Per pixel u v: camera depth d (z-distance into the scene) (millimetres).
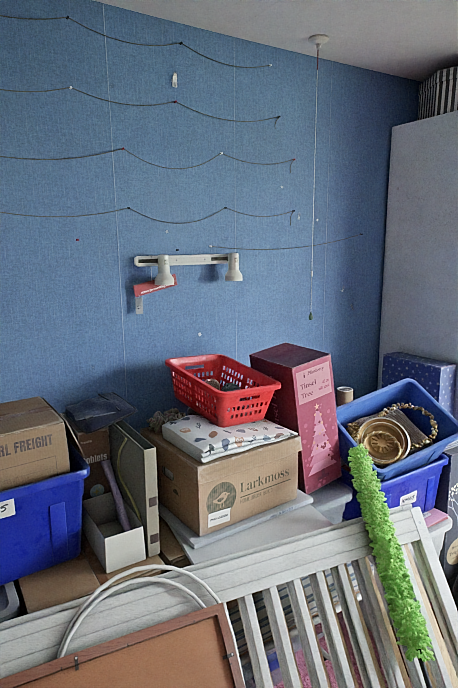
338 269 2518
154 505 1521
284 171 2241
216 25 1899
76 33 1694
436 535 2087
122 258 1903
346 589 1568
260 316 2302
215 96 2001
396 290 2613
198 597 1411
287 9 1779
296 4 1744
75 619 1284
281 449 1723
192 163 1994
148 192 1916
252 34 1983
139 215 1911
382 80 2465
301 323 2445
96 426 1662
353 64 2335
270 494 1735
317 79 2255
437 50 2192
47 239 1747
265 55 2093
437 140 2327
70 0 1670
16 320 1736
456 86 2254
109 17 1742
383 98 2489
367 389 2788
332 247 2472
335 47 2128
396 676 1517
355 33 1992
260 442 1688
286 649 1441
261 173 2177
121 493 1698
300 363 1805
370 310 2695
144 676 1252
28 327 1761
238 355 2271
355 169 2468
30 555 1456
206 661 1307
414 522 1739
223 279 2161
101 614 1317
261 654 1413
